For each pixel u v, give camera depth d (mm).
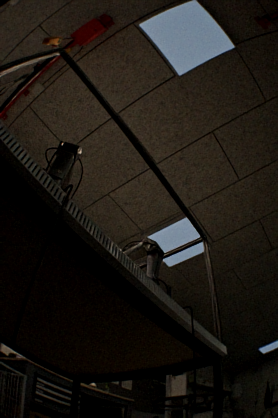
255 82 1937
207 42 1718
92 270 693
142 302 777
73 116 2243
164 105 2153
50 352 1228
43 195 579
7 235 691
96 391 1907
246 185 2578
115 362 1217
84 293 828
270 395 4674
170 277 3486
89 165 2542
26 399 1258
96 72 1994
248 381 5696
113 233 3057
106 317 914
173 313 842
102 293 820
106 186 2679
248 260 3239
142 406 2969
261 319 4207
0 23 1530
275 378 5107
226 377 5864
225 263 3282
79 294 834
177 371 1183
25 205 578
